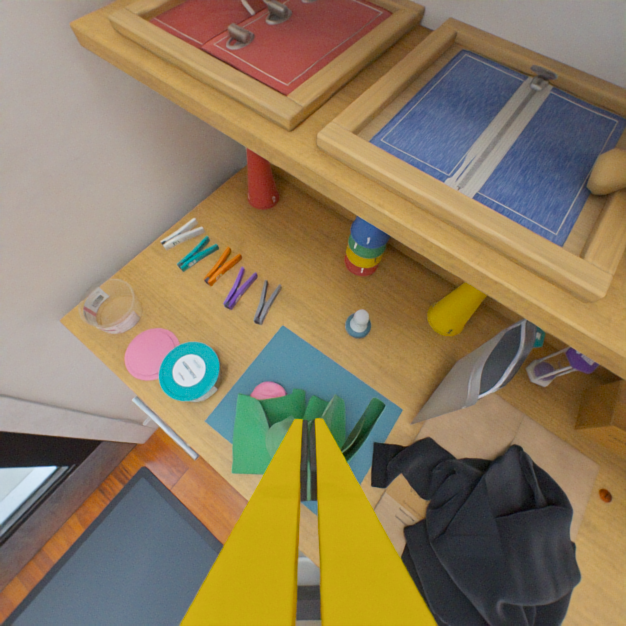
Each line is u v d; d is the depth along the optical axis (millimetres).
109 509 1143
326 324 597
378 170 258
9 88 389
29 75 397
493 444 516
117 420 991
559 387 563
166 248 646
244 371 556
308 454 106
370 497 484
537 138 290
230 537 65
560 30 312
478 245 248
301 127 296
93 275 637
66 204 519
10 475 1181
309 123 299
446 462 481
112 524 1124
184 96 316
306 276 637
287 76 308
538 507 453
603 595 445
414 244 264
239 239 668
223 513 1152
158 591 1053
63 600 1036
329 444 101
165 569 1077
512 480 477
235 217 691
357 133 285
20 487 1162
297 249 663
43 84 412
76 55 422
